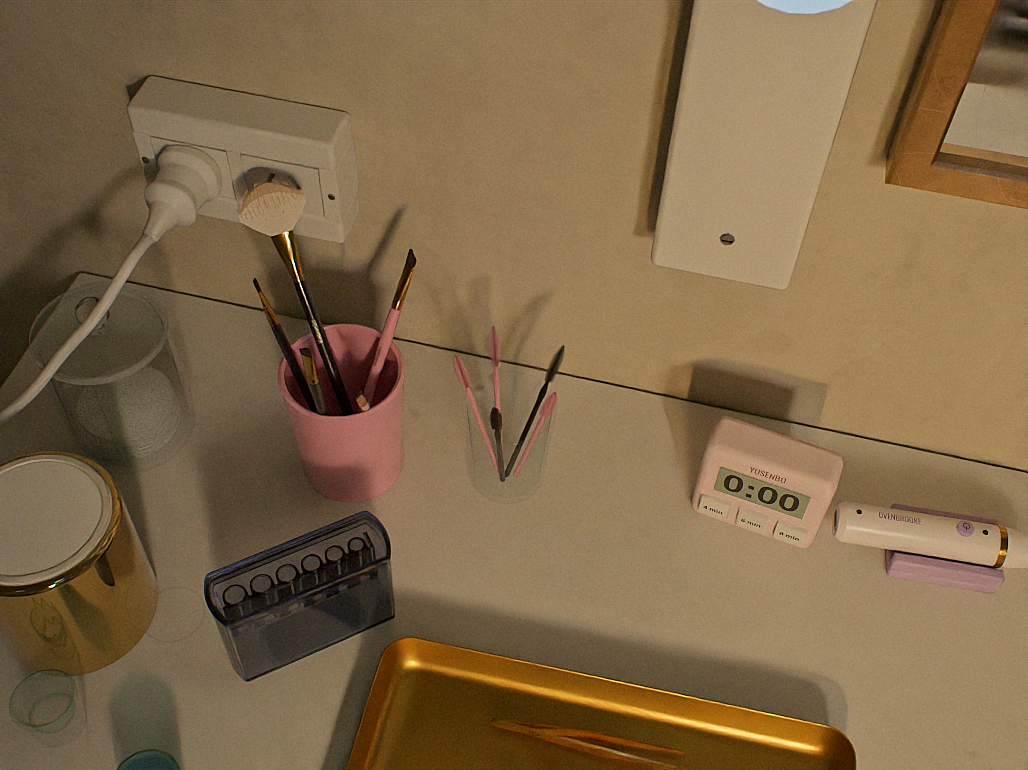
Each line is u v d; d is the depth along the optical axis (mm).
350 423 609
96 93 658
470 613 634
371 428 620
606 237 646
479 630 627
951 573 640
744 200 556
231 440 701
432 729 590
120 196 720
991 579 637
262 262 735
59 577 541
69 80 656
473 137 615
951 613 642
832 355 672
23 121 691
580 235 649
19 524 557
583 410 723
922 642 631
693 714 592
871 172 570
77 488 571
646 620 634
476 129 610
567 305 695
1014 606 646
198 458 692
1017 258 588
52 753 579
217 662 612
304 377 642
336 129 612
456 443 704
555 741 583
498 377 650
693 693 608
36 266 797
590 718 596
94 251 768
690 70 509
